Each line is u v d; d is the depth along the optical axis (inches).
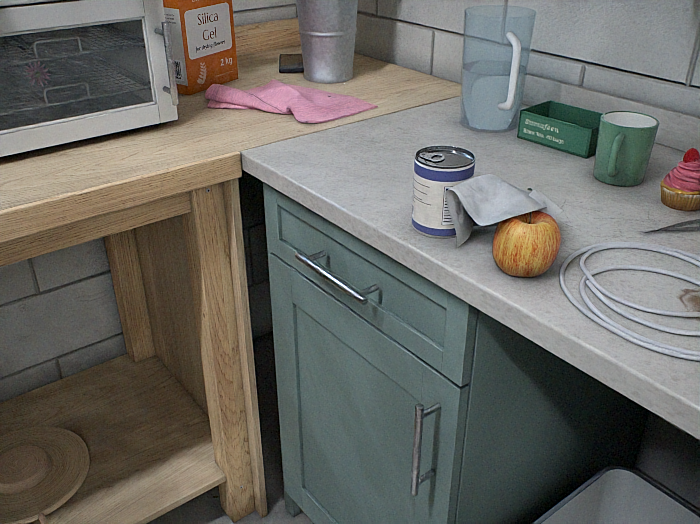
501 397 38.55
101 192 40.54
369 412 44.70
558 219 36.59
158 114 48.69
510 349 37.05
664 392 24.69
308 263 40.99
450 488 39.28
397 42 64.94
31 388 70.57
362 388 44.46
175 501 57.38
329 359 46.89
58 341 70.36
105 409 67.20
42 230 39.27
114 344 74.62
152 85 47.75
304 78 61.60
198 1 55.12
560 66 51.53
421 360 37.87
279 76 62.23
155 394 69.10
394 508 45.98
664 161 43.79
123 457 61.69
